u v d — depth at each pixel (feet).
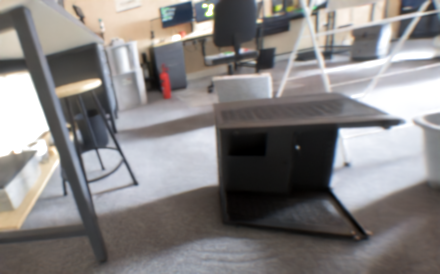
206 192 2.987
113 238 2.600
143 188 3.426
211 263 2.018
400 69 5.632
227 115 2.223
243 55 6.883
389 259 1.620
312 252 1.862
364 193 2.287
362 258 1.693
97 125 5.153
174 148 4.484
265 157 2.444
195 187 3.146
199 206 2.768
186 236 2.381
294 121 1.741
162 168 3.858
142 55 10.947
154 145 4.852
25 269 2.441
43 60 1.627
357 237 1.785
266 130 1.803
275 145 2.346
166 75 8.407
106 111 6.134
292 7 9.883
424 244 1.632
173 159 4.067
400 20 9.015
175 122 5.938
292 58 3.357
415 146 2.733
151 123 6.330
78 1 10.745
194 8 9.773
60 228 2.258
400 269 1.531
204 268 1.989
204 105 6.774
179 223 2.582
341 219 2.041
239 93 5.246
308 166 2.389
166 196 3.111
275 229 2.124
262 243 2.076
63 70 5.809
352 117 1.567
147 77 10.735
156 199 3.101
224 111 2.354
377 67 6.273
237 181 2.710
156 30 10.953
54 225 3.068
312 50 9.839
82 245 2.604
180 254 2.189
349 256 1.739
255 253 2.000
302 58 9.491
